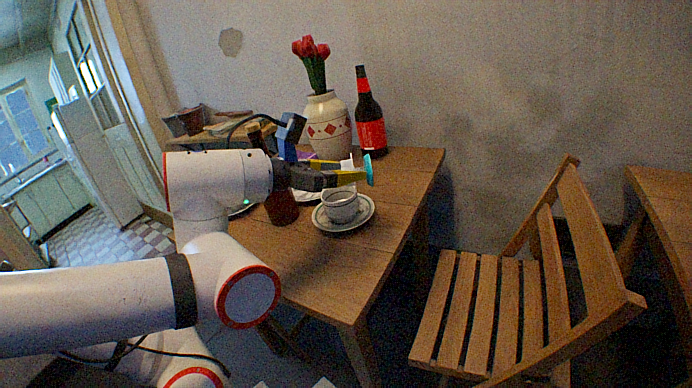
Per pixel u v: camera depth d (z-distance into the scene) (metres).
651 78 0.378
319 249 0.536
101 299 0.176
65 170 3.043
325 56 0.714
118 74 1.345
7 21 1.729
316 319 1.219
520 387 0.429
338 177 0.404
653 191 0.388
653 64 0.360
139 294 0.200
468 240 0.951
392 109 0.842
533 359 0.345
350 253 0.507
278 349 1.048
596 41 0.426
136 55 1.284
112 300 0.182
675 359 0.481
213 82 1.218
